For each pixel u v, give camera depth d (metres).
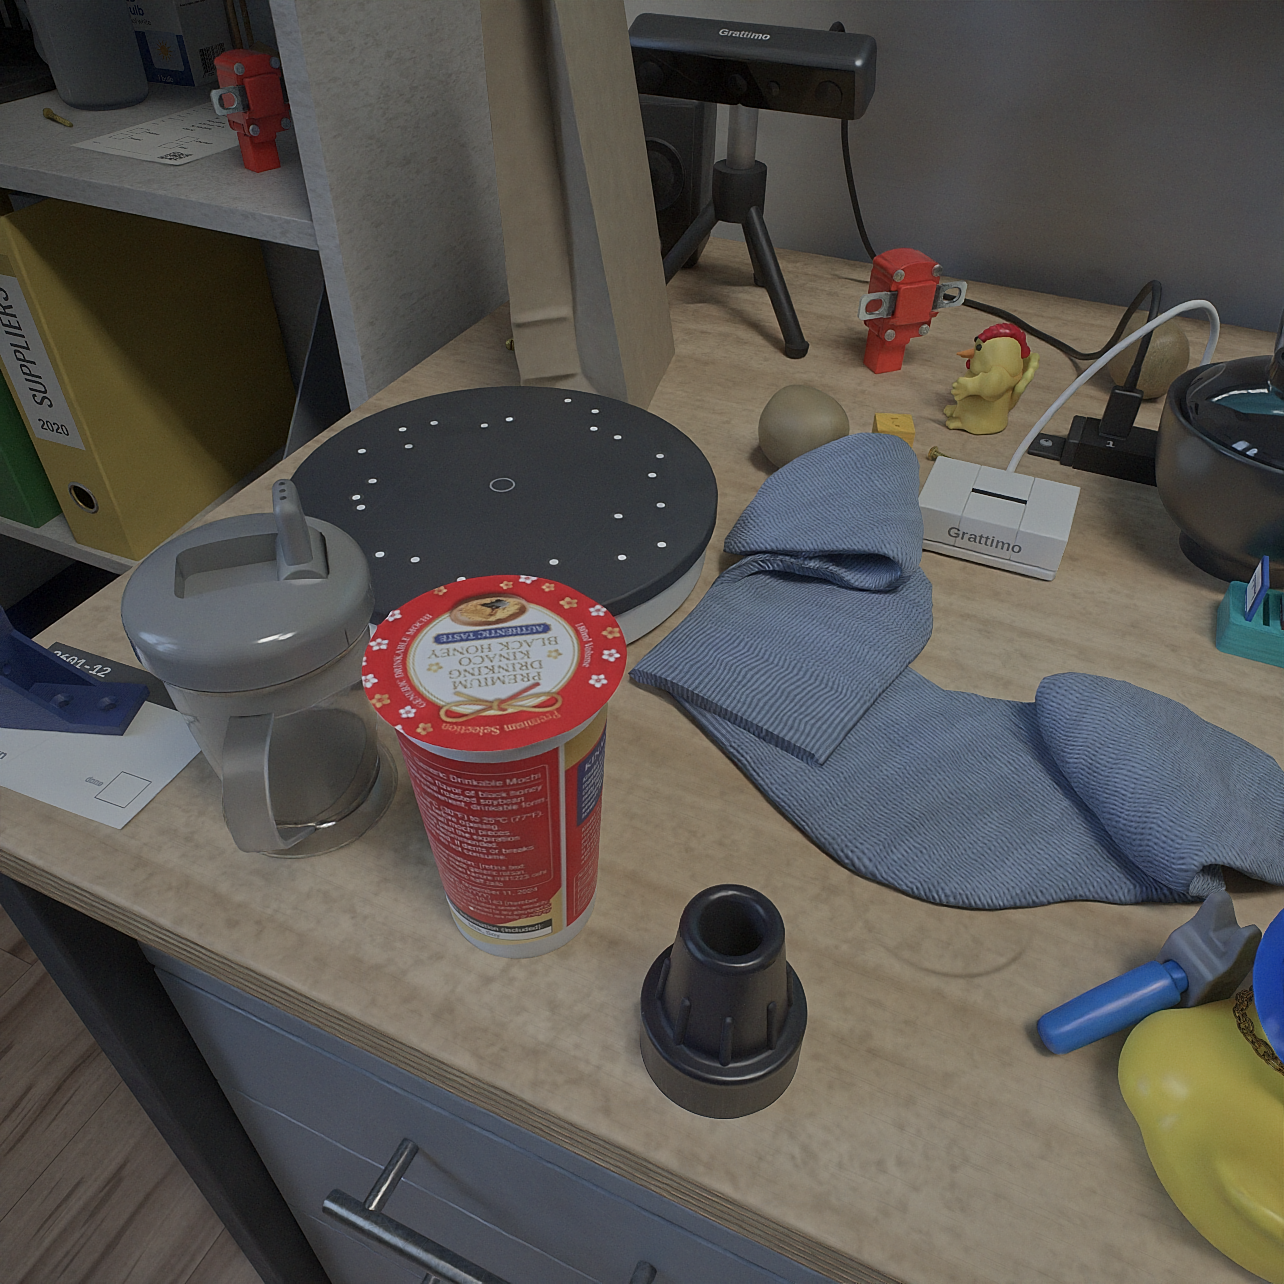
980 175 0.737
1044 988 0.321
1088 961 0.329
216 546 0.317
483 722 0.254
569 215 0.517
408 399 0.609
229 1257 0.923
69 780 0.381
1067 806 0.367
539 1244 0.511
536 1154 0.434
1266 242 0.688
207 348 0.985
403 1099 0.464
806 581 0.465
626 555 0.430
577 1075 0.298
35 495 0.991
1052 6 0.660
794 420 0.516
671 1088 0.288
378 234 0.653
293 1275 0.771
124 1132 1.005
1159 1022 0.286
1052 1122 0.290
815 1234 0.267
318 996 0.317
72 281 0.825
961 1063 0.302
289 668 0.295
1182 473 0.451
